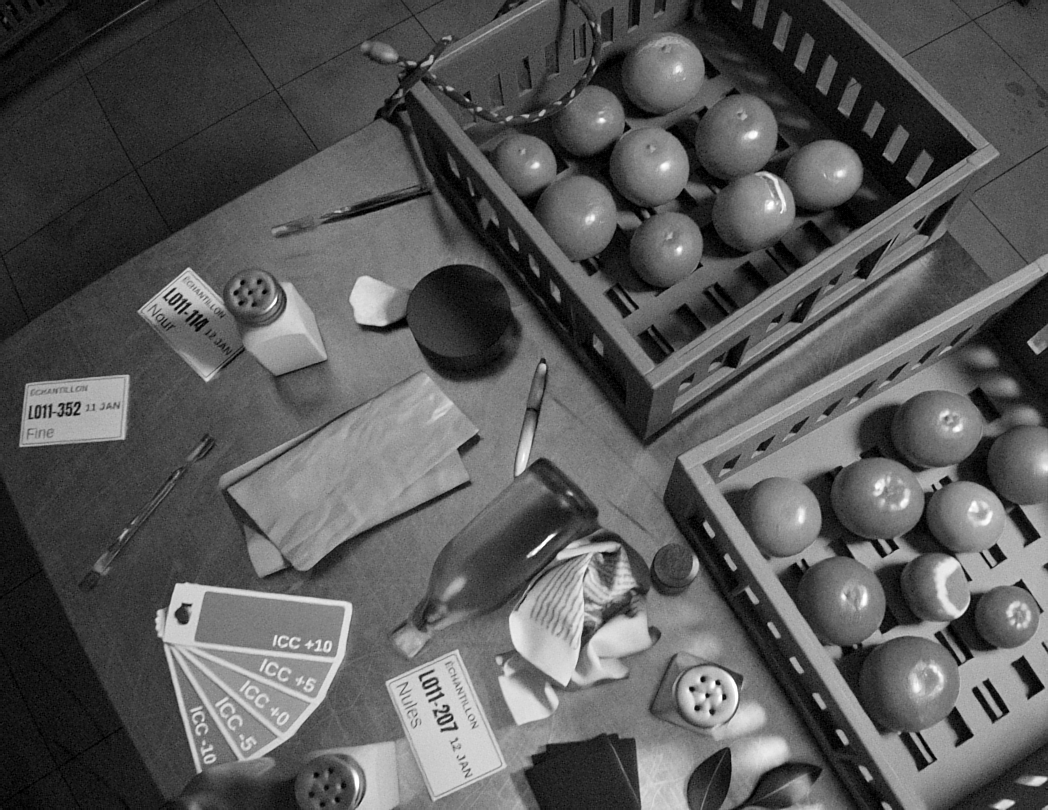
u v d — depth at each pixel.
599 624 0.628
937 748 0.617
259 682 0.647
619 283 0.718
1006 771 0.609
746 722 0.639
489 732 0.638
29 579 1.581
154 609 0.668
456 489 0.690
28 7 1.549
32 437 0.705
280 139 1.822
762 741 0.636
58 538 0.684
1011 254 1.725
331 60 1.873
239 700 0.643
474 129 0.732
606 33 0.803
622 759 0.626
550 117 0.761
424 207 0.757
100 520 0.688
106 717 1.513
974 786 0.609
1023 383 0.689
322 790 0.541
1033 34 1.875
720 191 0.739
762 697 0.644
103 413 0.709
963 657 0.637
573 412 0.705
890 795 0.512
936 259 0.736
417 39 1.884
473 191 0.663
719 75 0.770
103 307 0.737
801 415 0.590
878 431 0.680
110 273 0.746
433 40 1.882
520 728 0.641
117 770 1.488
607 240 0.691
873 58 0.650
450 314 0.697
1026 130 1.803
